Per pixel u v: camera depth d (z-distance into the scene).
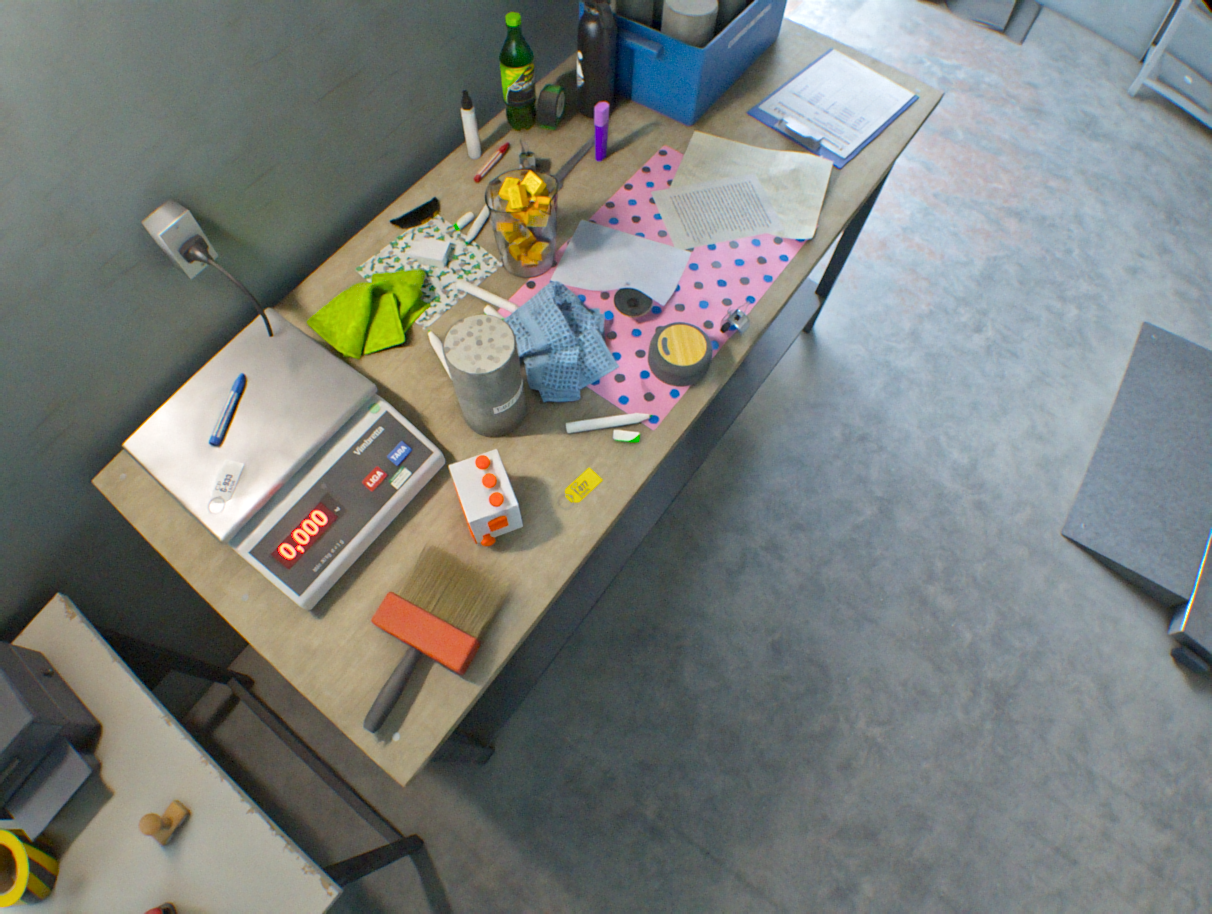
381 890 1.544
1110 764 1.627
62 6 0.628
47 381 0.888
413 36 1.074
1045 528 1.896
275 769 1.654
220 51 0.823
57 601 1.067
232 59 0.844
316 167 1.079
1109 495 1.911
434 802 1.626
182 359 1.077
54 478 0.985
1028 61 2.789
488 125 1.318
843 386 2.089
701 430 1.828
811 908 1.521
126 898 0.889
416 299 1.134
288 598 0.940
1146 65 2.573
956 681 1.728
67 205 0.775
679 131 1.307
